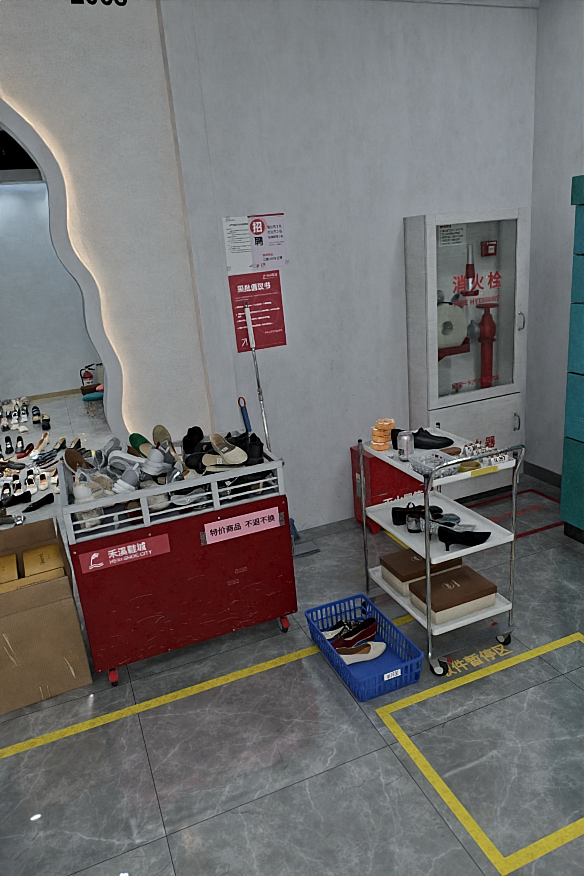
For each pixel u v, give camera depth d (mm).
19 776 2199
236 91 3088
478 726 2235
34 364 8297
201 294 3237
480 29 3487
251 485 2754
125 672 2701
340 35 3208
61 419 7222
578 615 2808
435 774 2053
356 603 3055
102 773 2180
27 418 7418
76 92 2876
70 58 2833
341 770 2102
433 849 1805
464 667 2540
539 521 3720
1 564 2907
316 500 3866
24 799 2102
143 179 3076
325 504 3898
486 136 3671
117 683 2598
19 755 2294
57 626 2520
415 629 2814
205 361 3352
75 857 1880
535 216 3900
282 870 1785
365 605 2927
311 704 2415
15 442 6439
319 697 2448
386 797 1986
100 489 2594
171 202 3152
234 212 3234
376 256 3600
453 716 2291
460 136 3607
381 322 3721
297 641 2805
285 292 3448
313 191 3363
